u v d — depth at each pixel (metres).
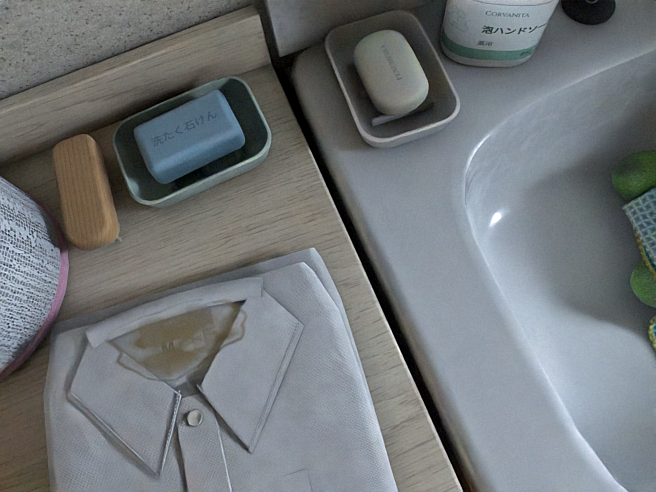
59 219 0.412
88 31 0.365
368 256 0.394
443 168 0.406
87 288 0.390
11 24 0.336
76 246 0.371
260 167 0.417
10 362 0.362
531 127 0.463
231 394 0.321
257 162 0.402
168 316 0.340
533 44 0.411
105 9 0.355
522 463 0.330
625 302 0.515
